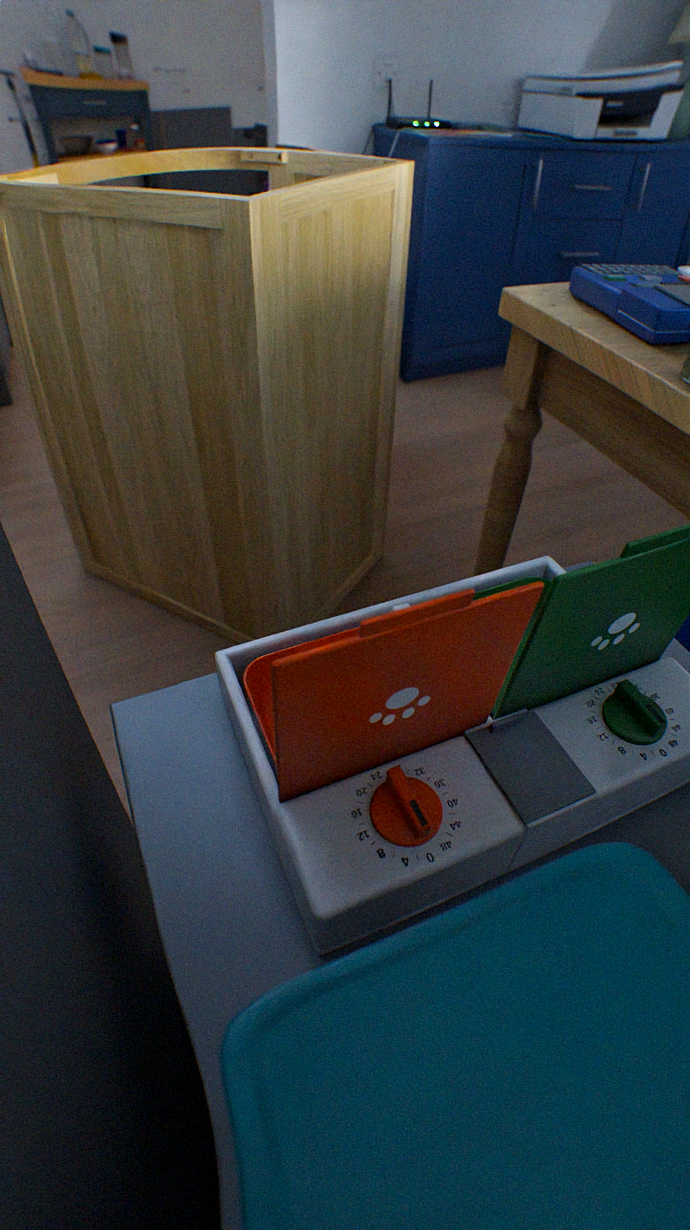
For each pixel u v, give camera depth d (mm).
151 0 3769
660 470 757
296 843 352
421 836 346
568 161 1987
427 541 1662
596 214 2163
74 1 3675
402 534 1682
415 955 233
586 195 2098
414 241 2040
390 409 1323
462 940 237
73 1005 278
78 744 568
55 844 365
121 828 695
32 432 2048
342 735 350
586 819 397
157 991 548
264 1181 180
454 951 234
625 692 412
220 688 506
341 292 1008
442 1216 179
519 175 1972
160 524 1269
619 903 247
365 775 384
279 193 782
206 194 778
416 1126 190
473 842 354
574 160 1992
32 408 1259
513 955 233
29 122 3610
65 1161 231
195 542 1240
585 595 347
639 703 404
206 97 4140
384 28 1876
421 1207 180
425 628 305
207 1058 324
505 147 1882
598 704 427
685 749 401
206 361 944
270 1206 178
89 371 1104
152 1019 467
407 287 2162
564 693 439
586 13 2099
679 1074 202
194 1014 341
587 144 1957
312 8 1780
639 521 1744
